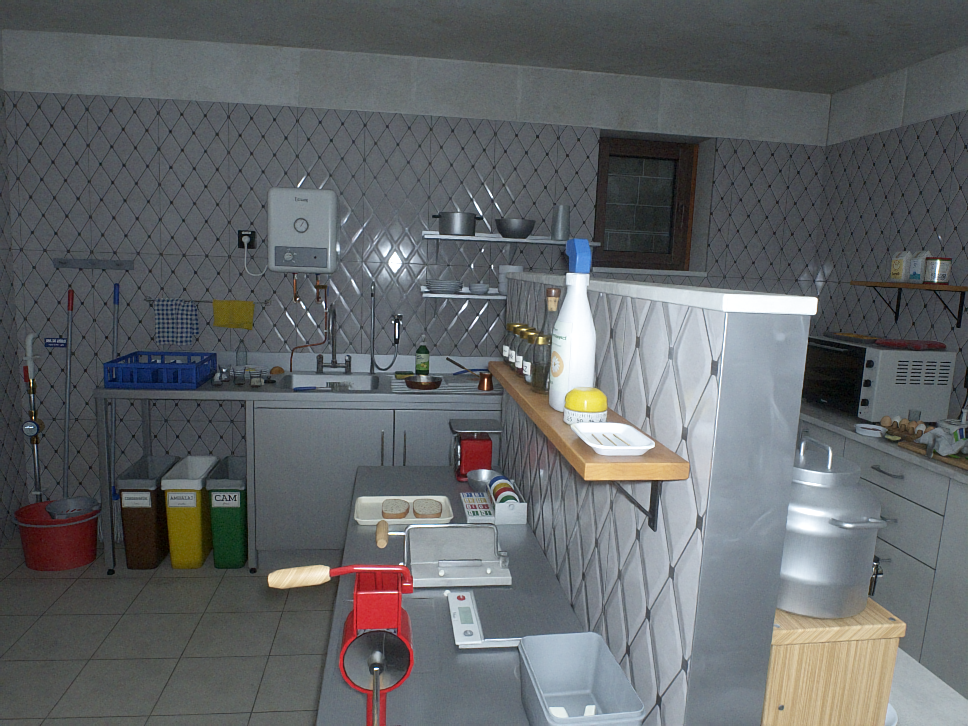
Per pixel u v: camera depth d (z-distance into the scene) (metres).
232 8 2.864
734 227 3.836
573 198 3.685
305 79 3.417
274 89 3.404
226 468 3.435
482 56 3.425
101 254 3.401
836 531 0.807
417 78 3.490
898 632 0.823
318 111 3.437
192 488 3.083
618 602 1.009
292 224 3.250
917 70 3.157
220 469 3.327
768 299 0.702
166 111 3.339
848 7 2.562
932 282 2.821
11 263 3.334
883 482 2.548
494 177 3.610
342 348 3.642
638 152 3.900
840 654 0.819
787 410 0.729
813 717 0.828
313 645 2.590
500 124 3.571
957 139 2.907
